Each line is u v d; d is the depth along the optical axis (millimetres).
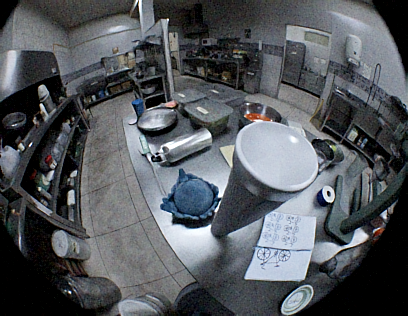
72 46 2237
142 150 471
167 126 543
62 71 1820
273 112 538
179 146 392
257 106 596
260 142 57
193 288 276
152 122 573
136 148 481
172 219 255
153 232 779
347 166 248
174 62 7136
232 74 3983
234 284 94
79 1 892
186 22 4273
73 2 777
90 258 363
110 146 1741
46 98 764
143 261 523
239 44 2981
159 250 638
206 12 3426
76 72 2819
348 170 230
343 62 997
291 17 1502
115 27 2903
